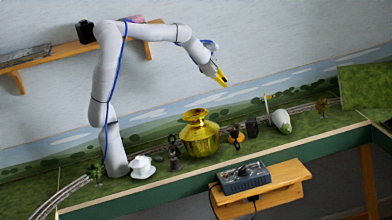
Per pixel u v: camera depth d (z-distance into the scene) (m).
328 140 2.467
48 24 2.555
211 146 2.439
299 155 2.464
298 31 2.781
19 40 2.555
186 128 2.459
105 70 2.209
